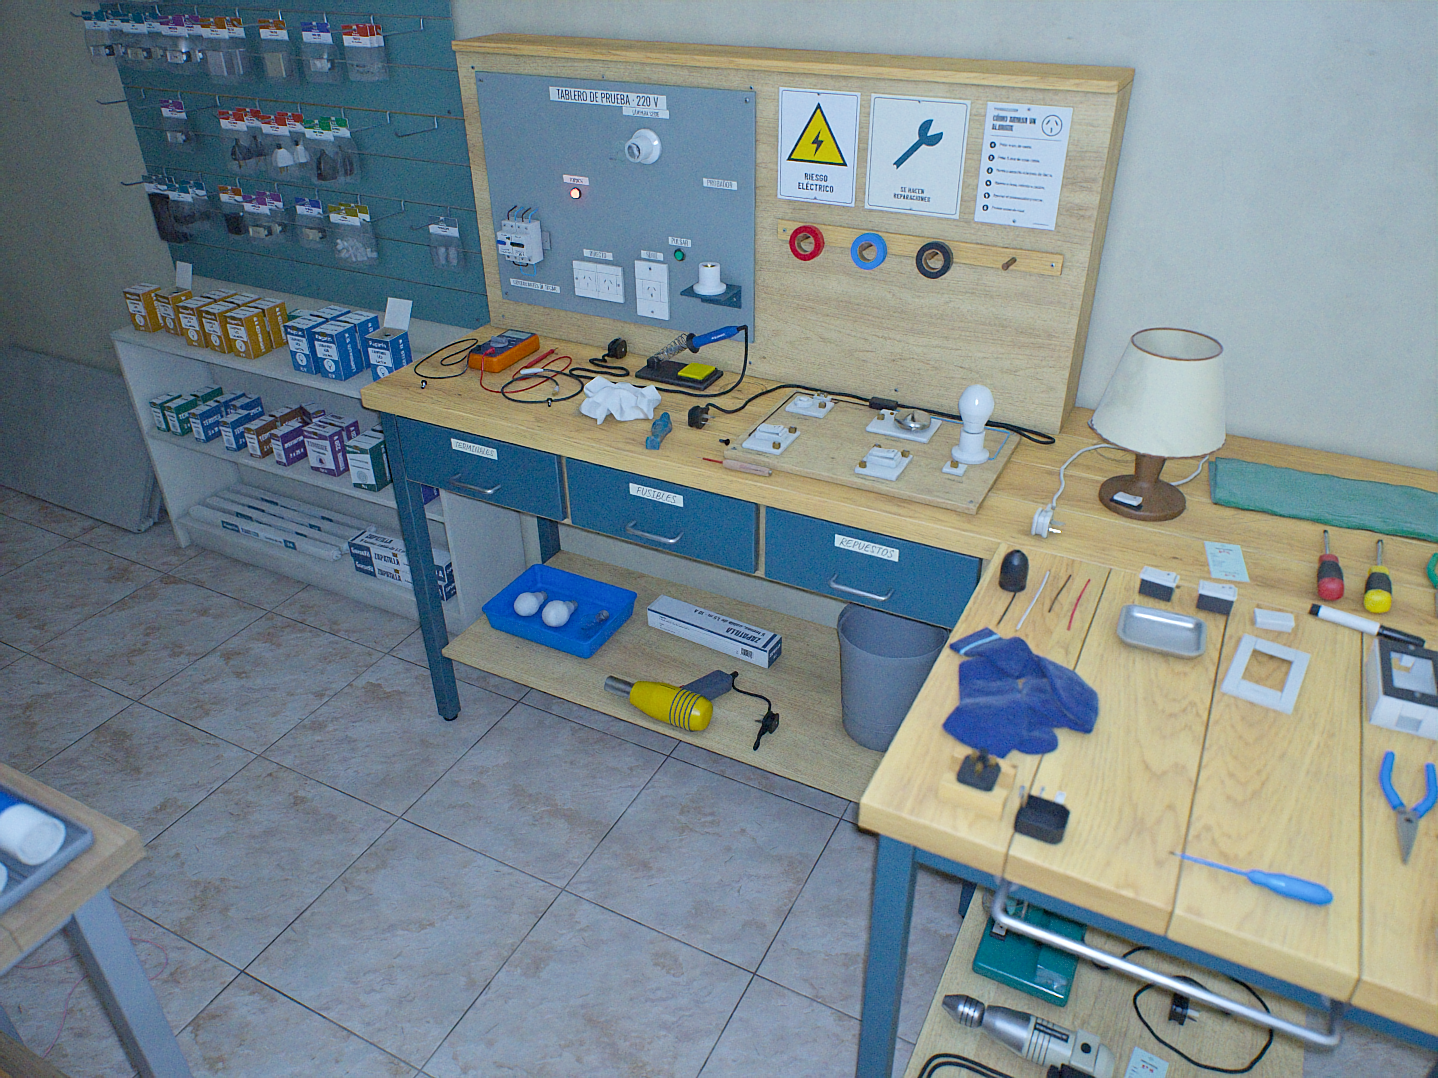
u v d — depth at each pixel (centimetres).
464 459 209.1
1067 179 170.5
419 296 266.2
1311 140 165.5
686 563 269.8
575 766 245.3
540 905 211.9
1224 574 153.0
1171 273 184.0
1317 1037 98.4
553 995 194.7
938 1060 160.0
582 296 225.2
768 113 188.3
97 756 249.8
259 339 274.6
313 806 235.5
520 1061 183.9
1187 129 172.6
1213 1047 161.3
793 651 245.5
